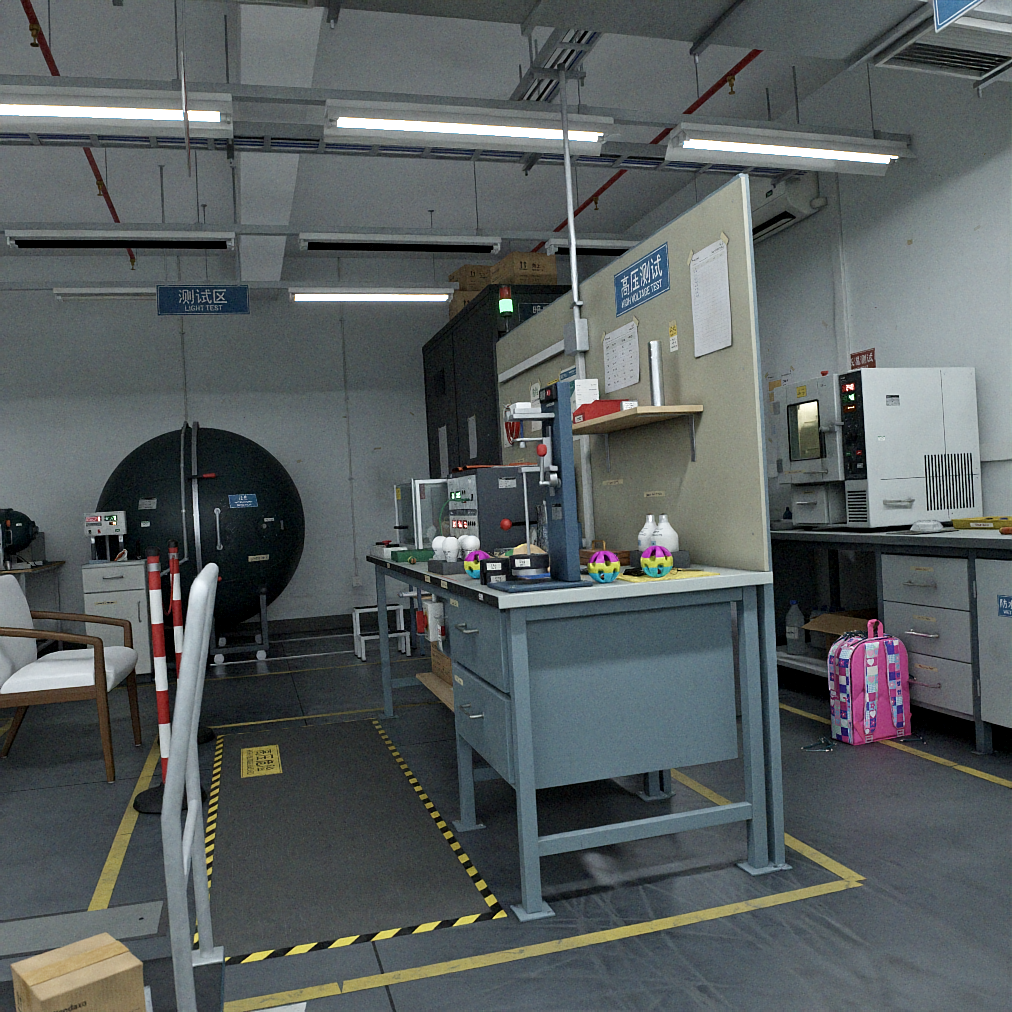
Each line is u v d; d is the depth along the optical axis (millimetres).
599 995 1814
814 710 4036
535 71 3485
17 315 7169
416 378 8077
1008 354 3847
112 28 3923
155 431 7462
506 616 2216
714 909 2163
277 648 6879
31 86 3191
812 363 5213
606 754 2296
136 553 5852
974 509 3914
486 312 6008
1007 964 1804
